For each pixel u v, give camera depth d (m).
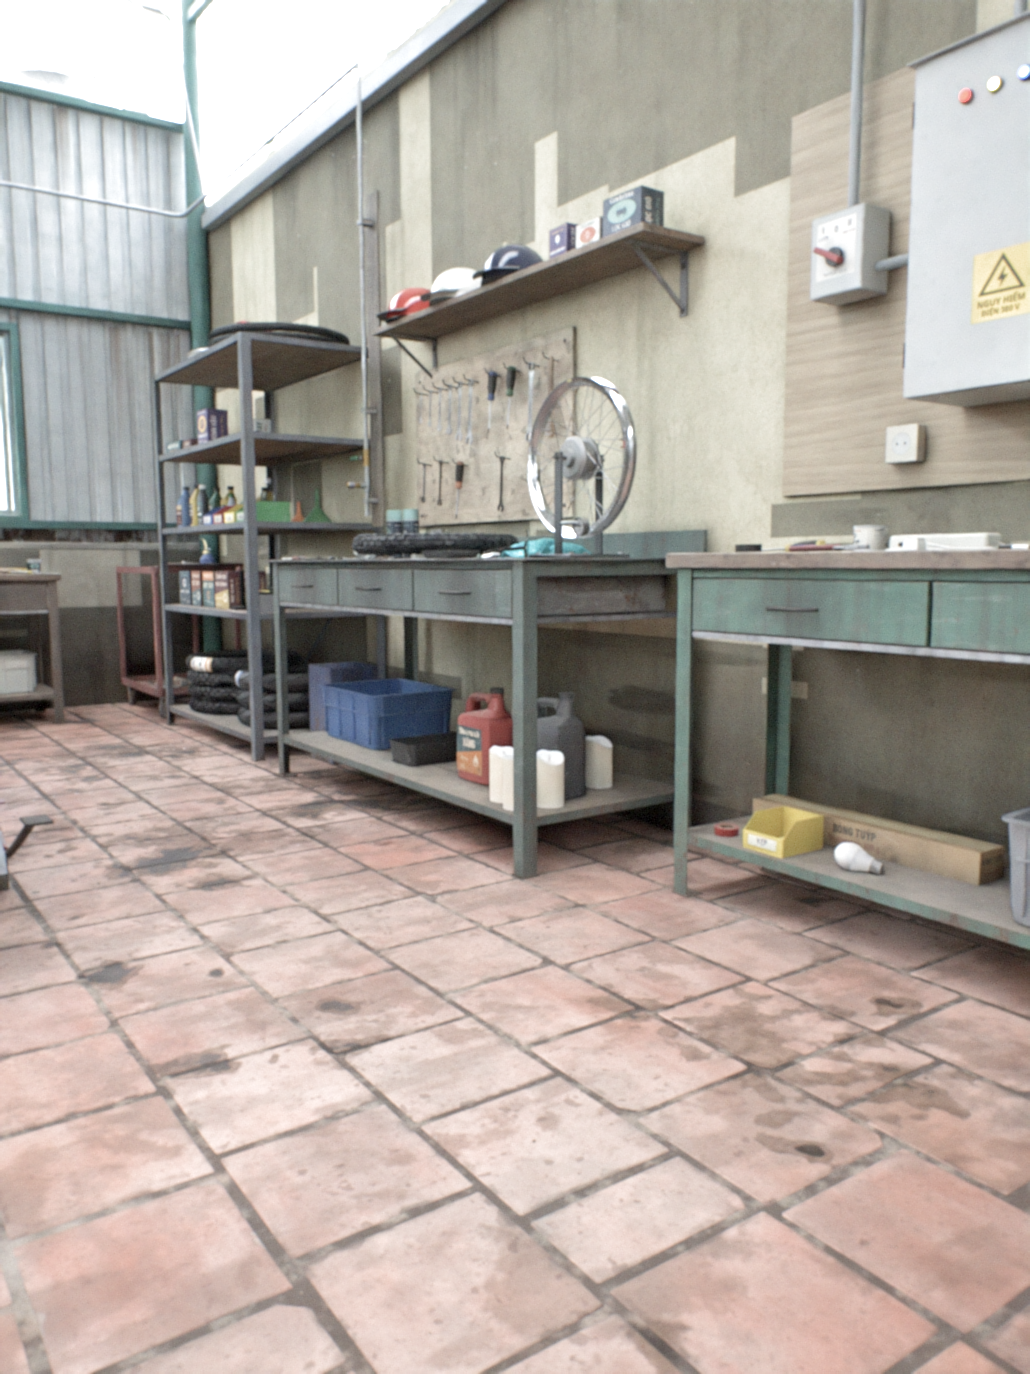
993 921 1.946
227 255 5.948
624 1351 1.105
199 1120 1.564
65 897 2.610
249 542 4.266
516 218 3.666
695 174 2.956
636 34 3.110
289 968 2.149
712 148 2.897
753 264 2.807
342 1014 1.930
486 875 2.778
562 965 2.164
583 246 3.013
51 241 5.841
